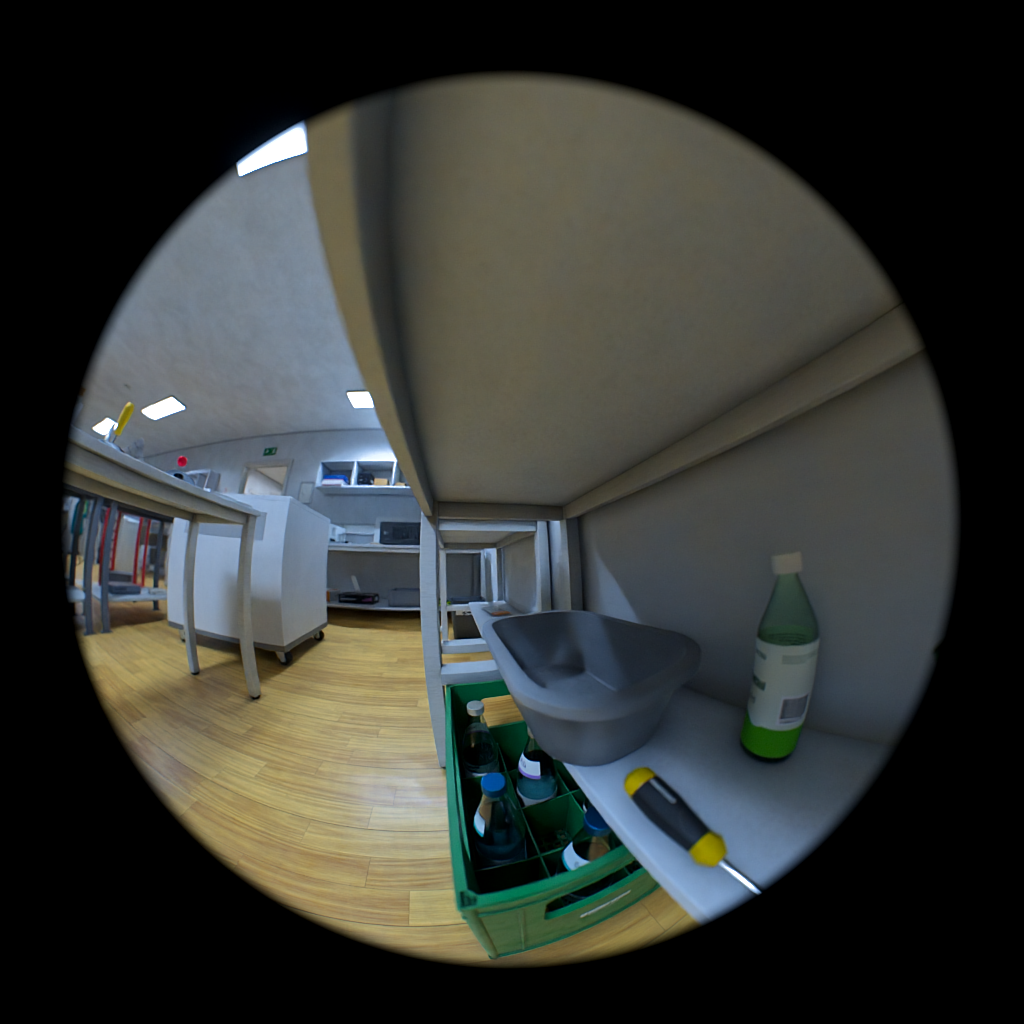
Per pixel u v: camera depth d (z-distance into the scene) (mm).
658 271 68
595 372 163
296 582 884
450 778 149
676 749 127
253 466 2105
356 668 867
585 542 590
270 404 1715
